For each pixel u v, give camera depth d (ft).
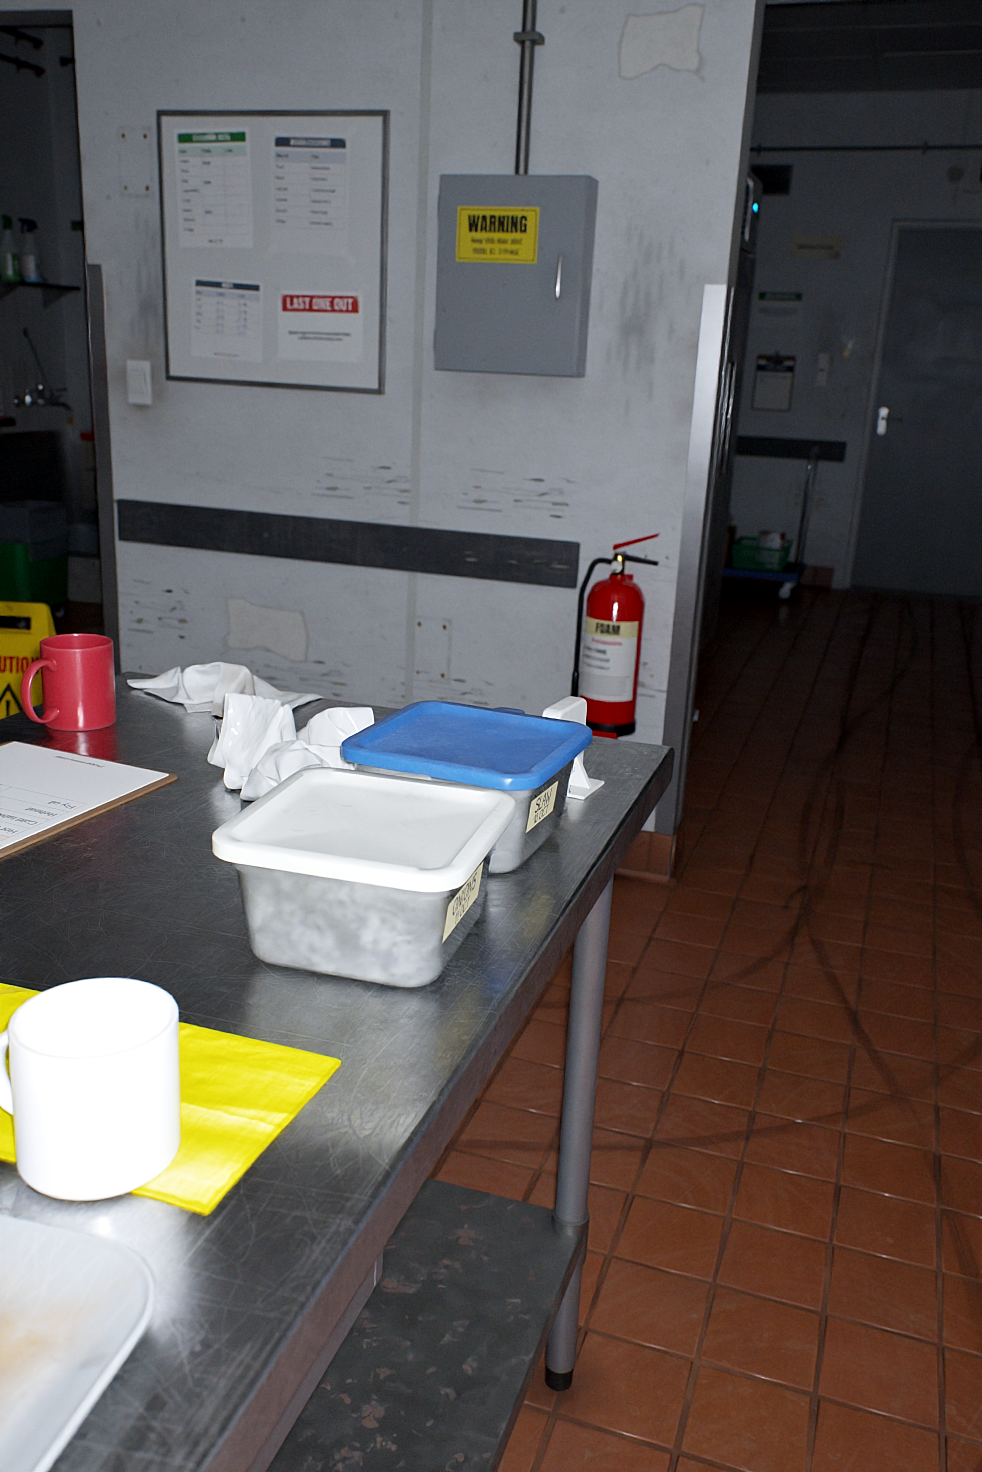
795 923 10.454
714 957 9.797
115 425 11.726
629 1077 8.119
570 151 9.825
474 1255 5.256
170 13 10.540
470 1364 4.705
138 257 11.207
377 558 11.166
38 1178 2.236
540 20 9.649
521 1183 7.053
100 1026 2.437
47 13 11.009
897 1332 6.135
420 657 11.368
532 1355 4.762
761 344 24.990
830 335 24.552
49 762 4.425
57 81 21.066
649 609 10.581
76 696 4.783
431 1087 2.632
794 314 24.651
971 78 21.918
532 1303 5.012
